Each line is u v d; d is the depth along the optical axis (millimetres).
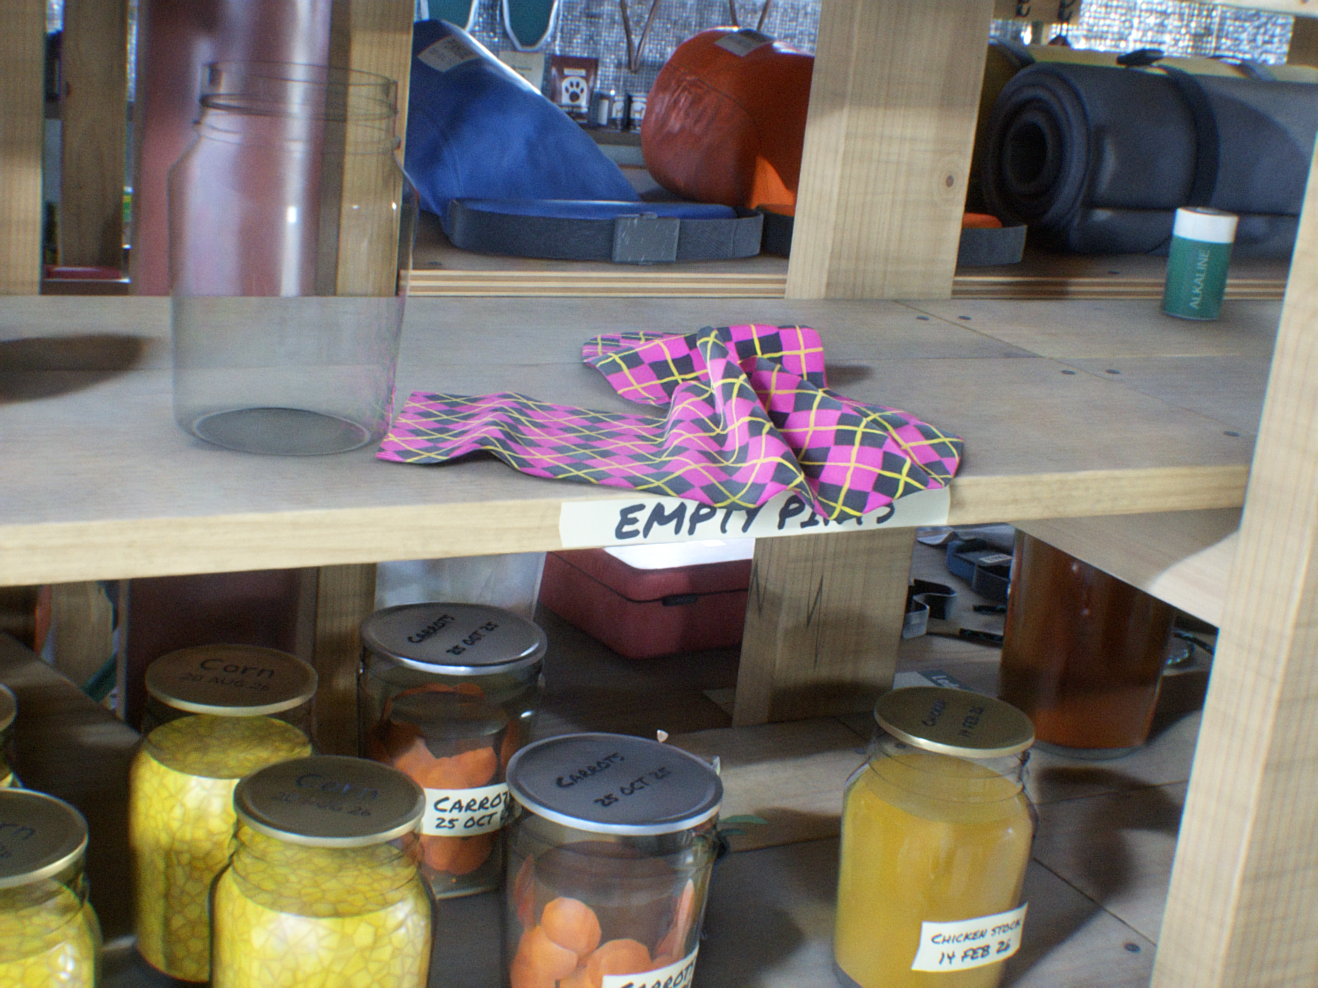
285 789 705
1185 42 6991
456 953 855
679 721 1440
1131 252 1511
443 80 1368
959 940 825
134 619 1044
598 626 1572
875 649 1167
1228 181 1494
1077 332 1055
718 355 727
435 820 880
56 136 5135
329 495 630
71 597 3115
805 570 1125
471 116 1335
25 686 956
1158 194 1469
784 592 1123
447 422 722
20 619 1084
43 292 2831
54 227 4945
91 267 2930
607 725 1419
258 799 695
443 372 810
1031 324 1064
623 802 745
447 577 1368
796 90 1450
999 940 837
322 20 970
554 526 657
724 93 1478
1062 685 1122
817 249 1075
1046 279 1359
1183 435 843
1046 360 970
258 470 649
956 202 1098
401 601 1360
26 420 676
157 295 986
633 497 669
